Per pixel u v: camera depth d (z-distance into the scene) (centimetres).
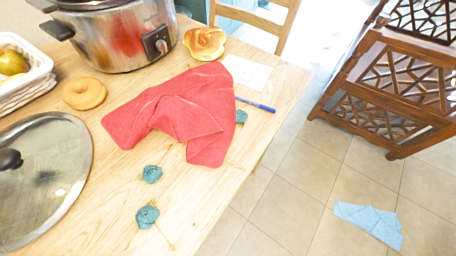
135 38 45.7
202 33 56.2
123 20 41.4
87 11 39.7
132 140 39.1
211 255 92.7
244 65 55.5
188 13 113.6
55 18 40.6
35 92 45.5
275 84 51.7
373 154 124.3
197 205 34.5
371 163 120.8
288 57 177.4
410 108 93.0
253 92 49.9
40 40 60.4
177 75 52.6
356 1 240.7
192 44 54.6
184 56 57.4
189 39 55.8
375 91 96.7
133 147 40.6
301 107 144.7
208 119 41.0
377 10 123.4
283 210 104.5
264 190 110.3
